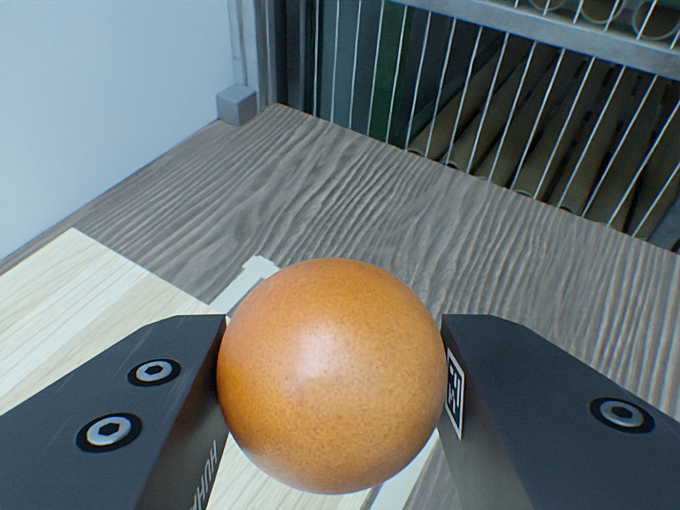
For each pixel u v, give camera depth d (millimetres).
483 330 95
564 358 85
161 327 97
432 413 82
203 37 582
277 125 659
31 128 446
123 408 72
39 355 404
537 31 542
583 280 493
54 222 508
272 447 76
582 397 74
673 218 581
